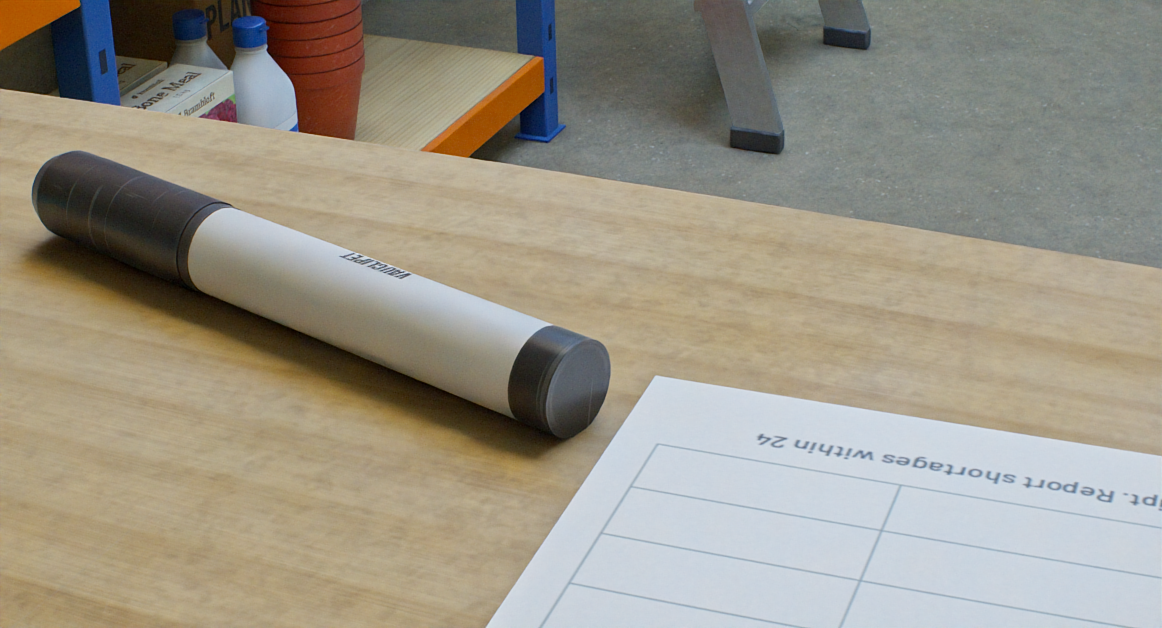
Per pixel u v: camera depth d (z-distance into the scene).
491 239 0.405
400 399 0.350
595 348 0.336
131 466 0.333
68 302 0.386
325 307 0.357
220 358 0.365
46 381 0.359
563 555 0.305
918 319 0.371
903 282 0.384
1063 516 0.310
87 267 0.399
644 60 2.991
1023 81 2.888
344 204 0.422
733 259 0.394
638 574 0.300
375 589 0.301
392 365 0.352
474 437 0.339
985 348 0.360
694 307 0.377
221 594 0.301
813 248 0.397
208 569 0.307
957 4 3.183
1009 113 2.783
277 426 0.343
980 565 0.299
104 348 0.369
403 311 0.347
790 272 0.389
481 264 0.395
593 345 0.335
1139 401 0.342
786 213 0.412
